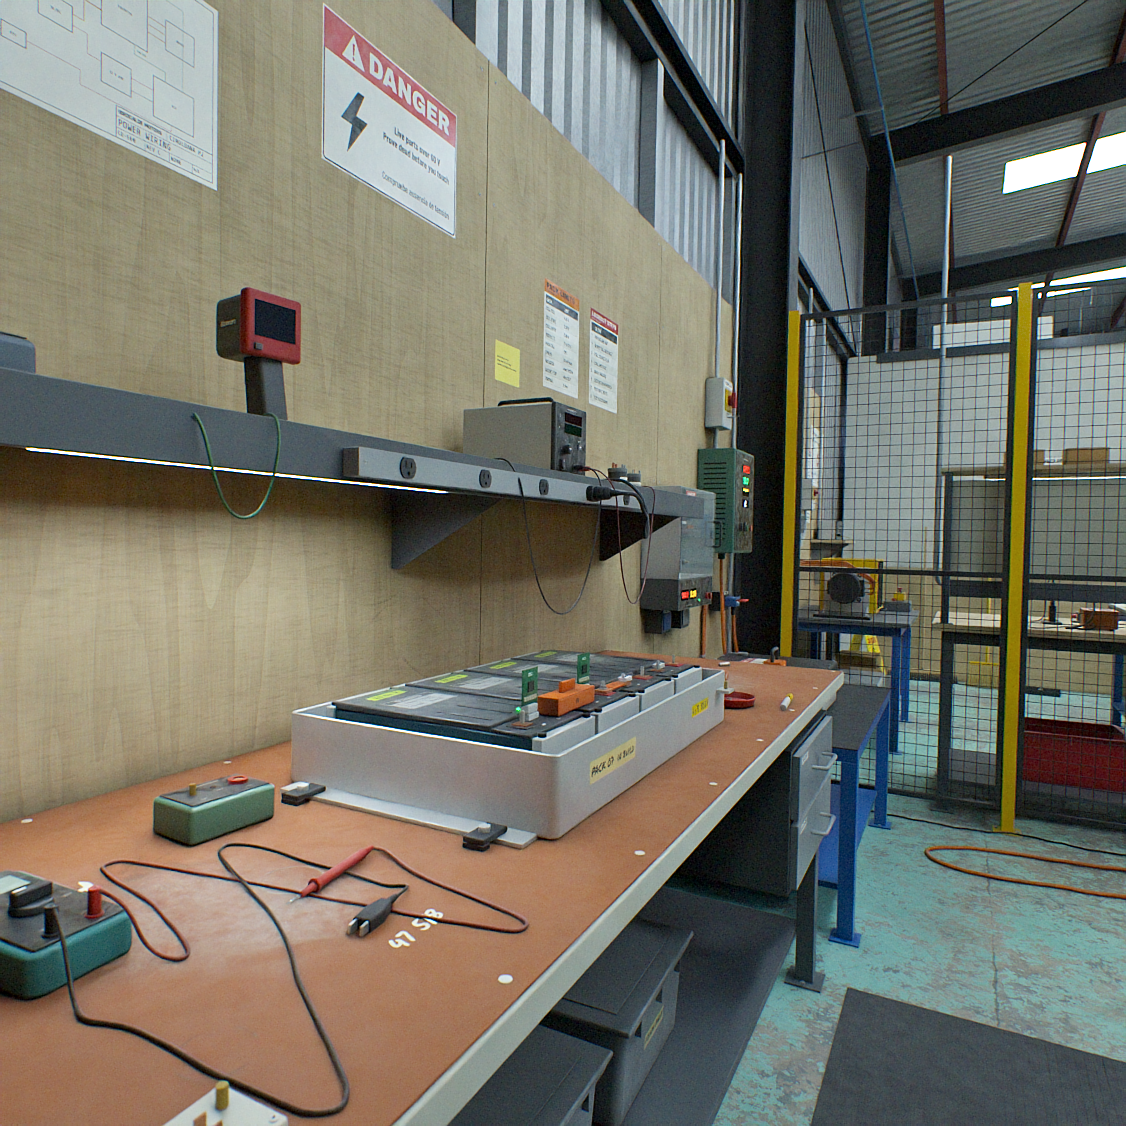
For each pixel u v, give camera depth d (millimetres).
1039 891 2855
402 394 1641
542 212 2149
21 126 974
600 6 2639
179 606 1189
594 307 2461
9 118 962
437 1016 593
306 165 1389
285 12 1338
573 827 982
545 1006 655
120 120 1085
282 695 1374
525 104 2052
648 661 1589
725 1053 1676
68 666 1044
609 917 771
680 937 1750
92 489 1066
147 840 922
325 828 969
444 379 1771
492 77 1910
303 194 1385
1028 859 3146
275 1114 471
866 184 8492
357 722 1087
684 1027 1764
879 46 7314
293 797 1047
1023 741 3406
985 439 7132
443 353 1765
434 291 1729
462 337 1829
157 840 922
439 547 1772
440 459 1212
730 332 3850
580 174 2348
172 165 1157
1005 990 2213
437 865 866
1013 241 12203
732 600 3605
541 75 2298
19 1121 480
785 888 1746
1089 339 6739
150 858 871
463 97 1805
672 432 3140
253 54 1281
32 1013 588
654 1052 1628
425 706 1129
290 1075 525
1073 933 2548
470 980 642
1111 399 6682
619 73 2811
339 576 1491
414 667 1703
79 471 1050
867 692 3396
